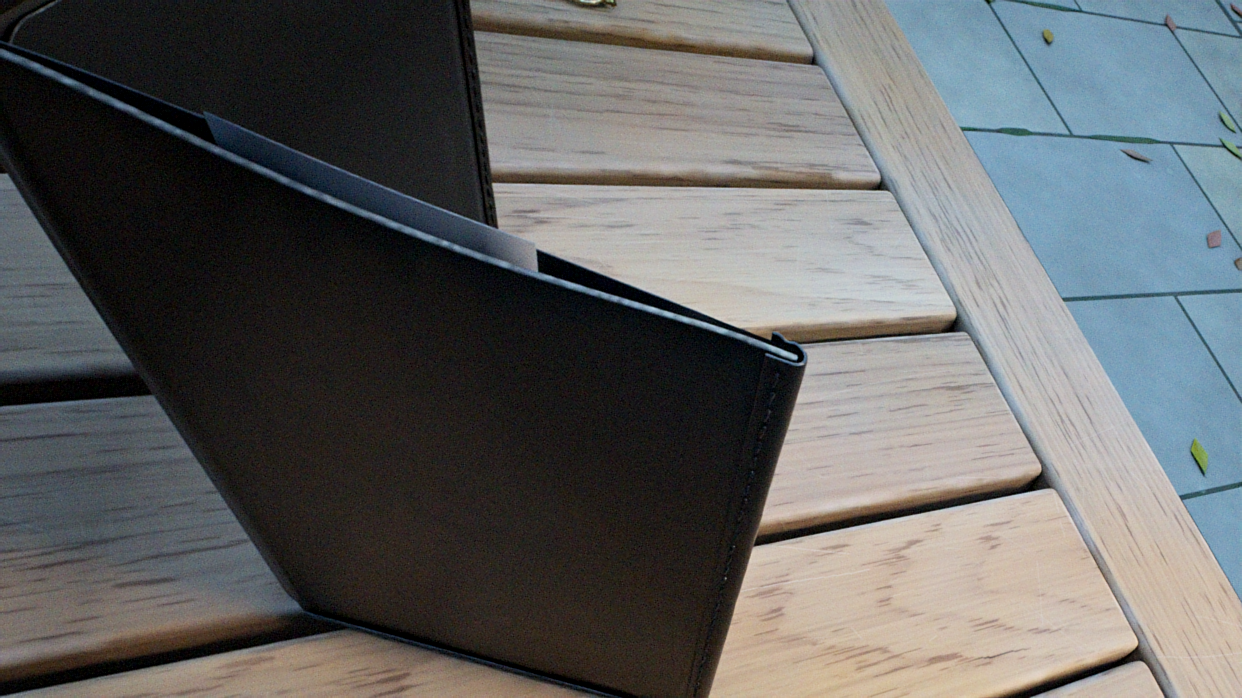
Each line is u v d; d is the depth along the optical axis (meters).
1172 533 0.278
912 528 0.240
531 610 0.156
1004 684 0.229
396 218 0.086
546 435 0.110
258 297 0.096
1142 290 1.626
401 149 0.147
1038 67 1.832
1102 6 2.064
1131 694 0.244
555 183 0.252
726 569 0.134
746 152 0.280
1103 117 1.845
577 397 0.103
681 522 0.126
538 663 0.178
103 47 0.095
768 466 0.111
